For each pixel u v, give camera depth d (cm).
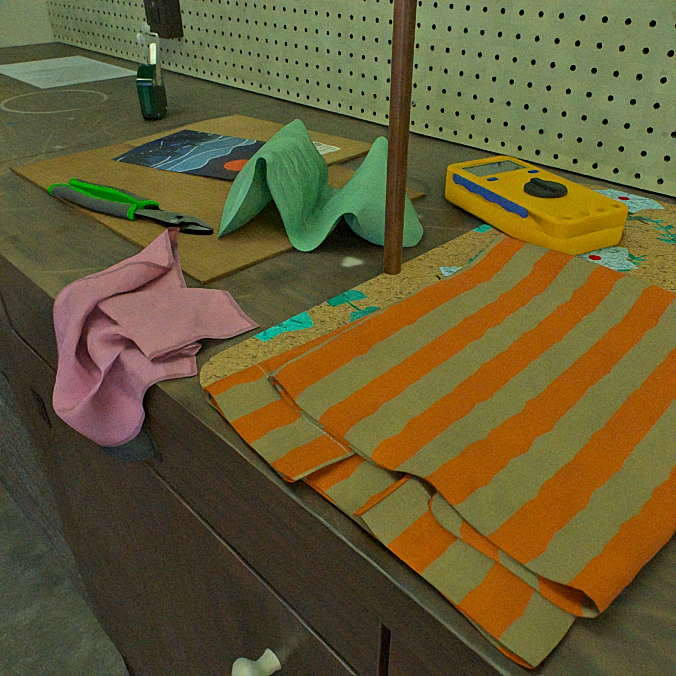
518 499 31.1
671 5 62.0
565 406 37.3
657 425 35.9
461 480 31.5
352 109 98.0
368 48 91.1
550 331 44.3
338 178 74.1
